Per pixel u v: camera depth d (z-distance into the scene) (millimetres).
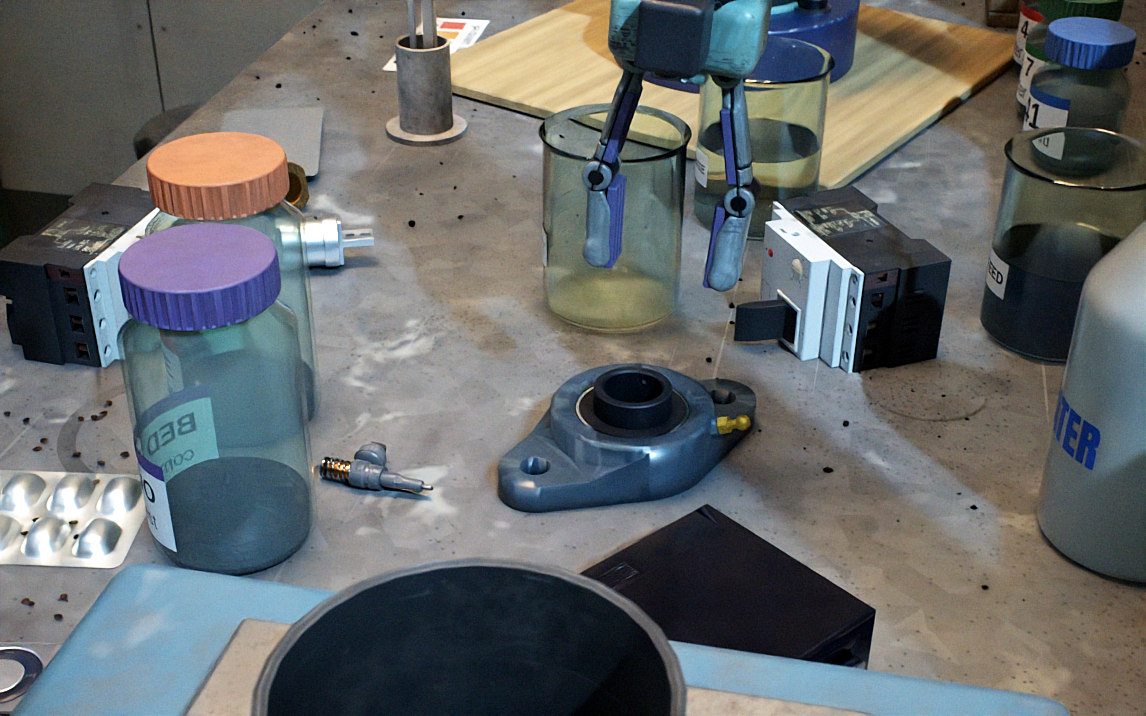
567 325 757
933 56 1073
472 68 1044
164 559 595
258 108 1004
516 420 682
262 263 539
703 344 742
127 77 2567
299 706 312
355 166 924
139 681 379
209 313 527
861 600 577
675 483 630
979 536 612
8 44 2583
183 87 2555
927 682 382
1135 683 539
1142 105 1022
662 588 533
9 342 738
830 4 1027
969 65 1057
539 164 928
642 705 319
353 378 712
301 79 1051
